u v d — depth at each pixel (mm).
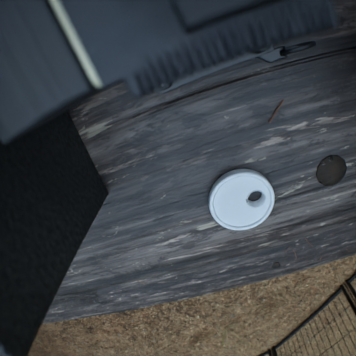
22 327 72
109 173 155
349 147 139
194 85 126
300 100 127
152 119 137
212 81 125
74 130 136
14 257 77
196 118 136
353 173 148
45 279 88
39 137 104
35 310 79
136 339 1575
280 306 1362
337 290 1272
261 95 127
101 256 192
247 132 139
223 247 183
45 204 99
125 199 164
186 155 147
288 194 158
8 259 74
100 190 151
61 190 112
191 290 662
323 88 123
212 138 141
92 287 212
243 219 162
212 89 127
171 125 138
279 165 148
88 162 144
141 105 133
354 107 126
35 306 80
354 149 139
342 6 99
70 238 110
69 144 128
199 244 182
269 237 177
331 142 138
